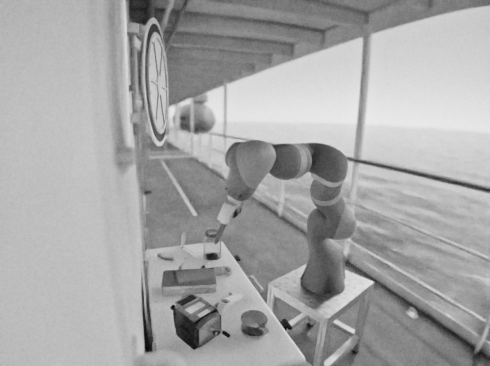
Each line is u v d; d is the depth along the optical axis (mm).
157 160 9752
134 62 784
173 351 938
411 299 2115
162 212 4276
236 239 3335
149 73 878
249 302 1215
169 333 1023
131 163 416
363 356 1627
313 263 1463
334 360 1445
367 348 1689
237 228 3676
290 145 999
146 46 846
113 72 369
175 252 1668
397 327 1862
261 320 1018
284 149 988
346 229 1339
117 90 384
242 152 876
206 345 970
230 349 953
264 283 2437
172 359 442
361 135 2485
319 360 1326
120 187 468
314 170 1142
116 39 352
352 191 2640
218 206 4609
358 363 1576
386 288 2342
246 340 996
